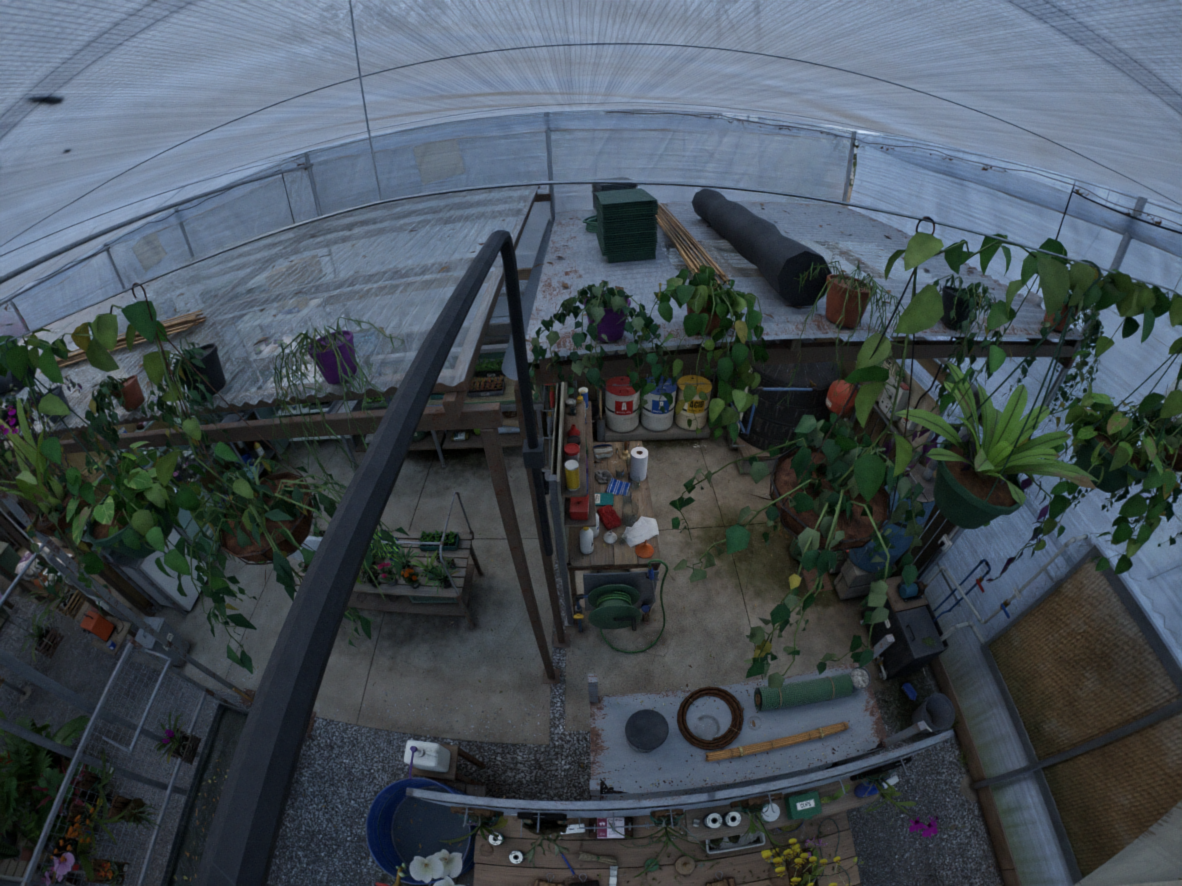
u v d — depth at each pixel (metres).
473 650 3.078
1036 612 1.647
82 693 2.235
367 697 2.731
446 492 4.399
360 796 2.150
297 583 2.894
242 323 4.253
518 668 2.965
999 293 1.680
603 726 1.416
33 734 0.814
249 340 4.416
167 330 1.741
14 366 0.456
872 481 0.572
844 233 2.578
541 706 2.734
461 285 0.427
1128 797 0.733
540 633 2.349
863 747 1.207
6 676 2.063
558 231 3.037
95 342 0.493
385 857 1.461
